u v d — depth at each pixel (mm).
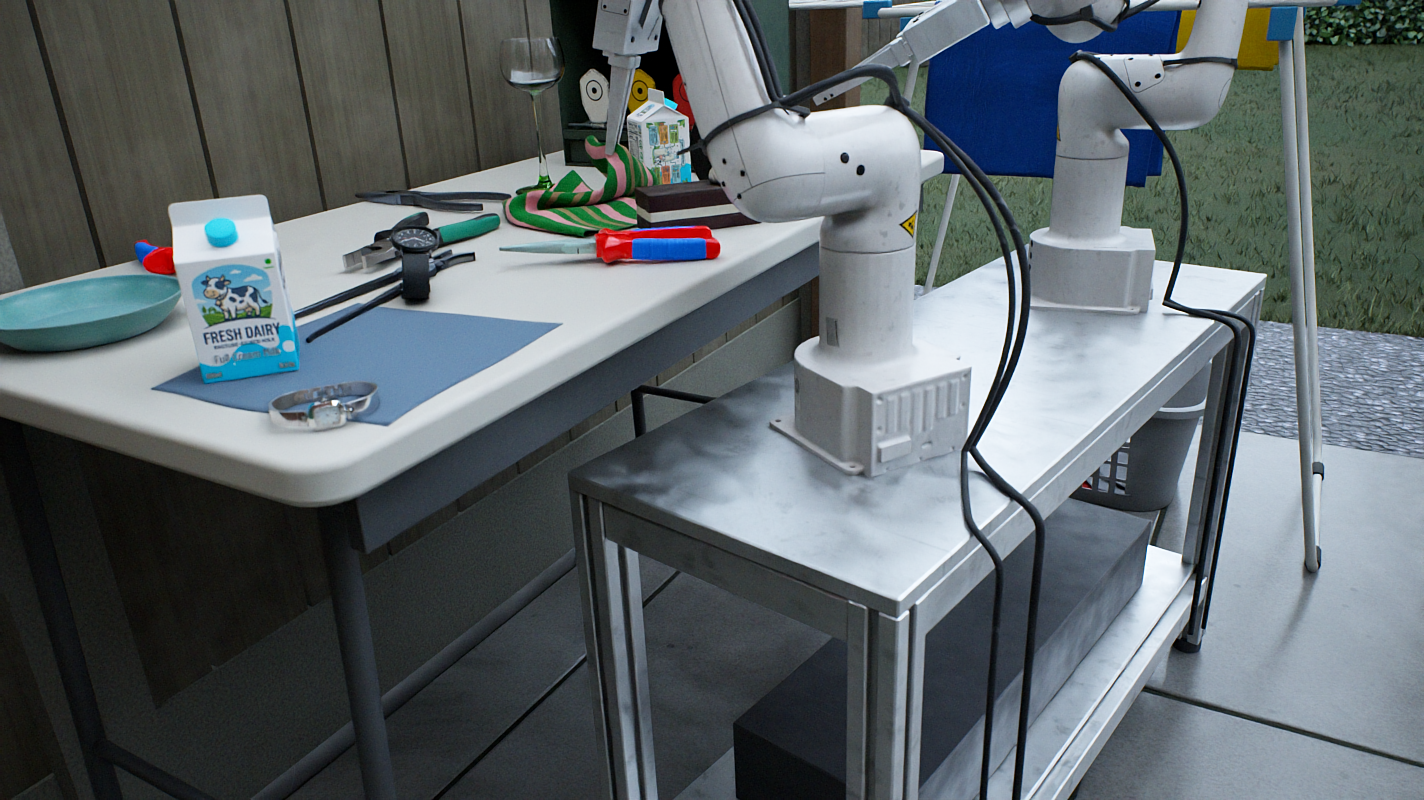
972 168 805
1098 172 1154
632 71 1073
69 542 1023
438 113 1420
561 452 1786
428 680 1571
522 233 1051
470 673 1536
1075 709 1179
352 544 615
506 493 1671
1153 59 1100
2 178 956
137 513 1125
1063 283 1193
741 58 732
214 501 1207
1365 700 1388
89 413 643
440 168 1439
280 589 1311
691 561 794
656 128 1209
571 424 771
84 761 1073
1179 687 1430
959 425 857
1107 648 1280
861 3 1683
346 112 1285
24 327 803
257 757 1313
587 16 1429
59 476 1005
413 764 1360
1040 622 1169
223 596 1238
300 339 753
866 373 837
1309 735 1334
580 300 816
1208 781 1265
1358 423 2216
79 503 1026
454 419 626
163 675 1184
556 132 1649
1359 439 2143
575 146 1427
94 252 1041
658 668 1526
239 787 1296
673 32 771
